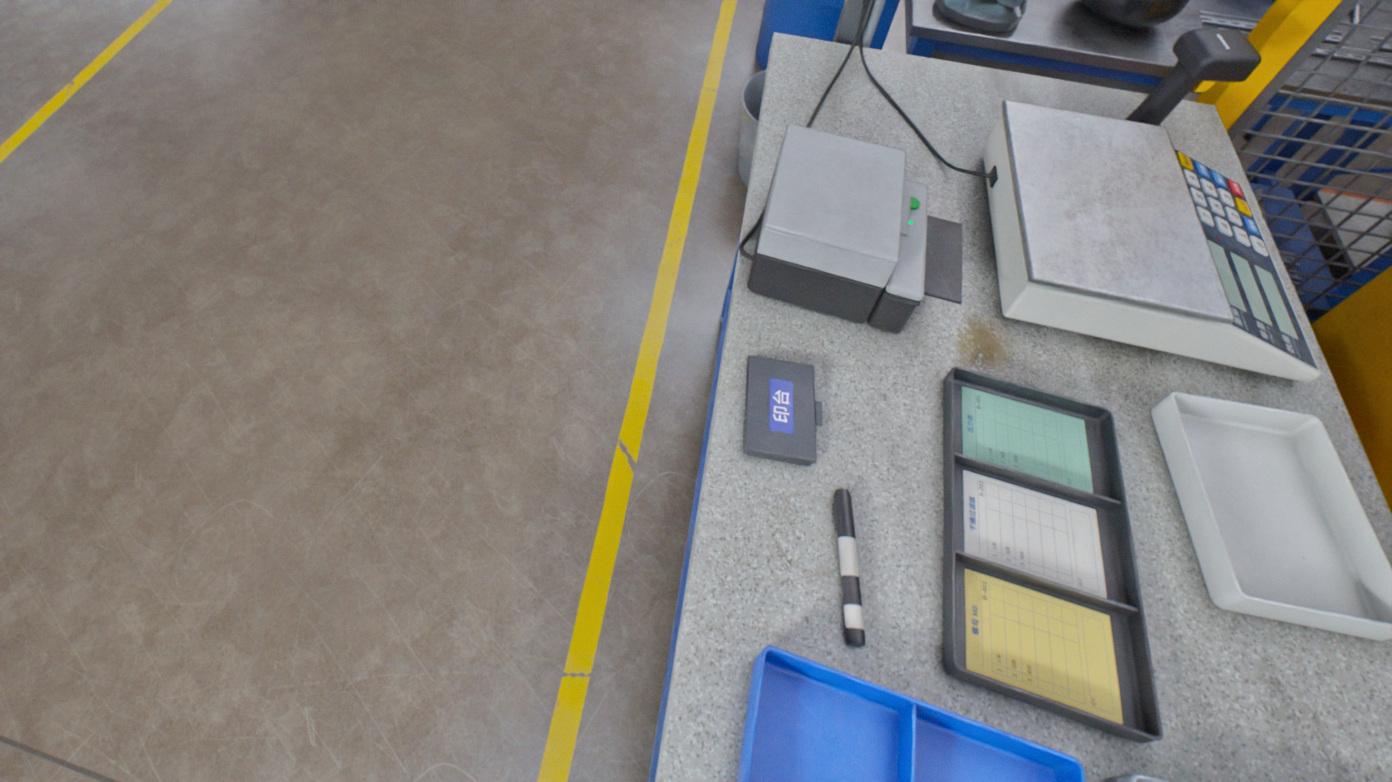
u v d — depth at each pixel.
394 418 1.758
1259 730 0.667
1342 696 0.684
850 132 1.164
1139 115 1.119
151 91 2.508
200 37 2.701
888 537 0.773
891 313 0.895
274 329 1.913
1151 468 0.821
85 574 1.535
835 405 0.867
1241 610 0.721
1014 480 0.806
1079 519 0.780
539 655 1.445
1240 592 0.702
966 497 0.795
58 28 2.732
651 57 2.637
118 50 2.649
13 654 1.442
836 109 1.198
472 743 1.354
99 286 1.997
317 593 1.514
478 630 1.472
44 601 1.503
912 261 0.885
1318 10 1.168
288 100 2.482
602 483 1.661
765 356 0.909
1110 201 0.937
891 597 0.736
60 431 1.734
